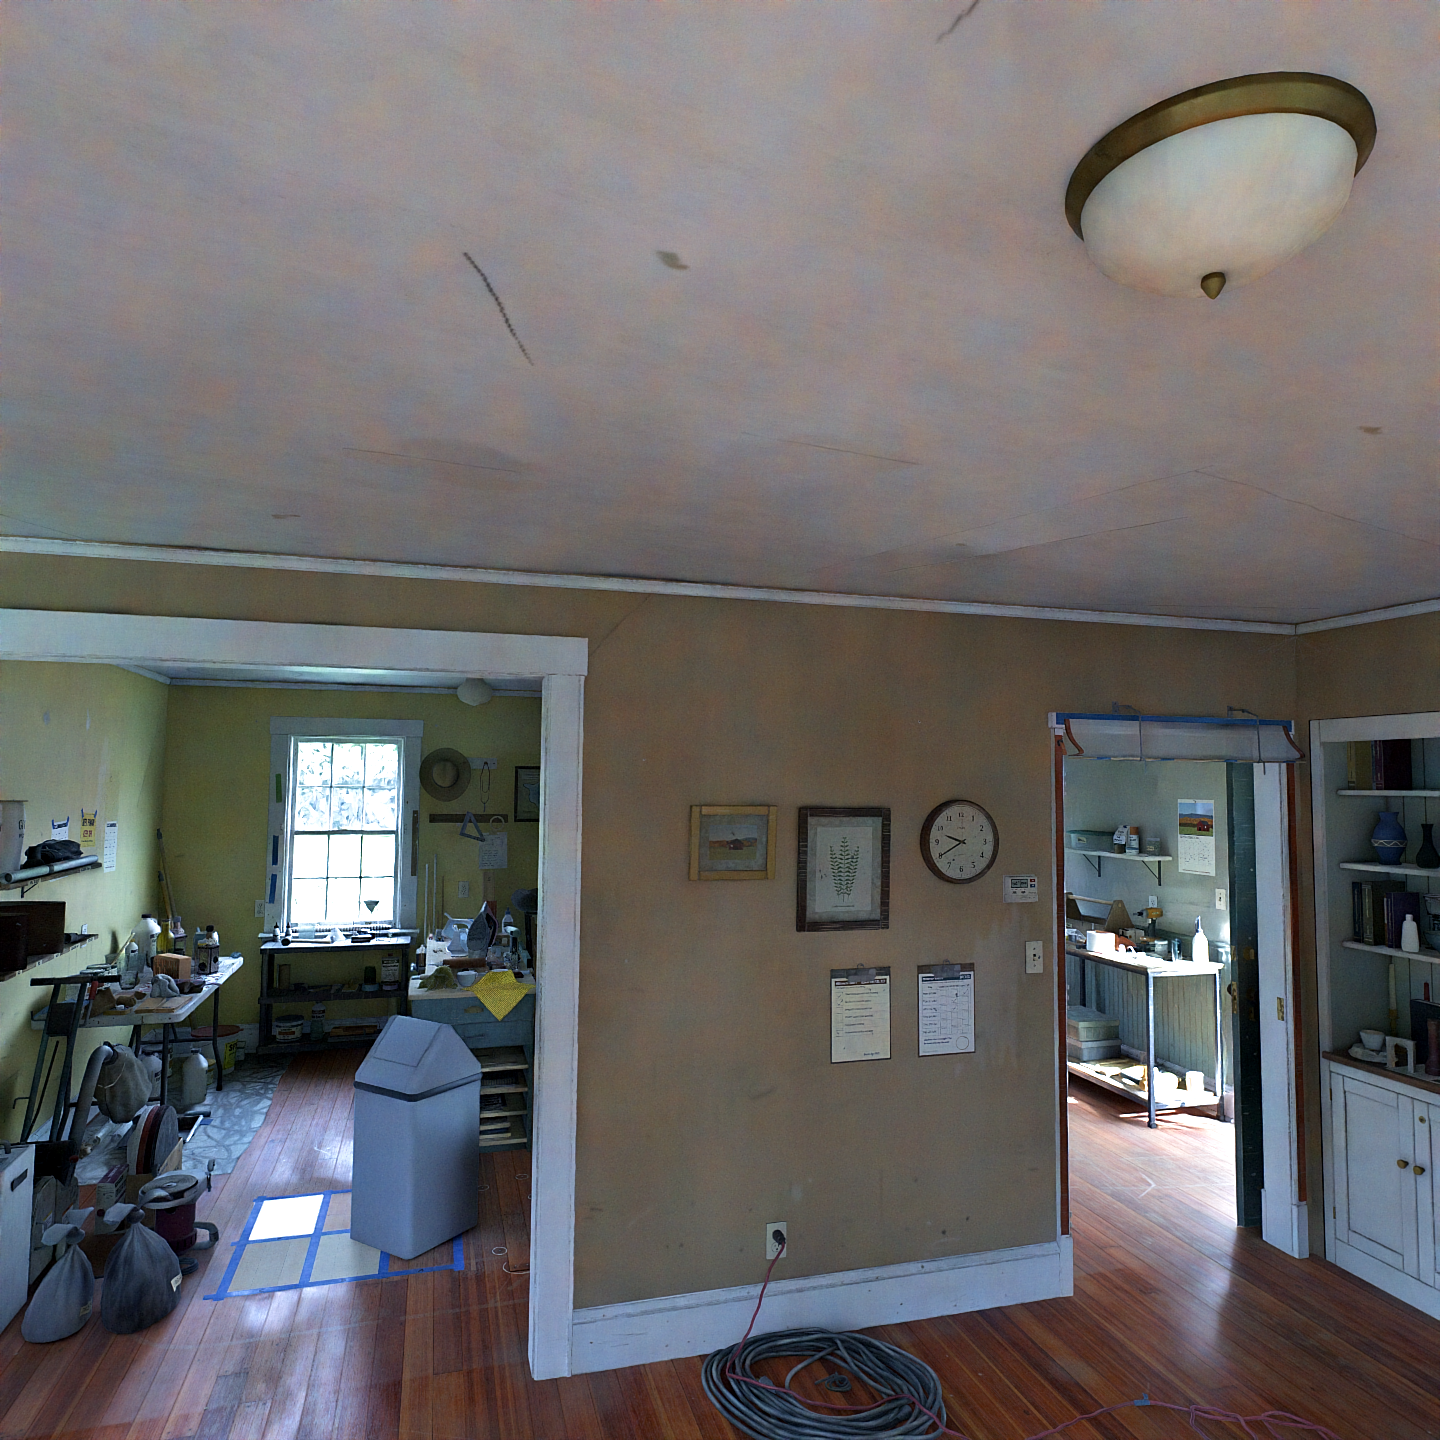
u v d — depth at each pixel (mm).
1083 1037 5959
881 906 3360
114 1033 5591
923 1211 3364
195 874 6475
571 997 3051
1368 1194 3610
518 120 996
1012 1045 3499
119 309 1406
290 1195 4256
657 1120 3124
